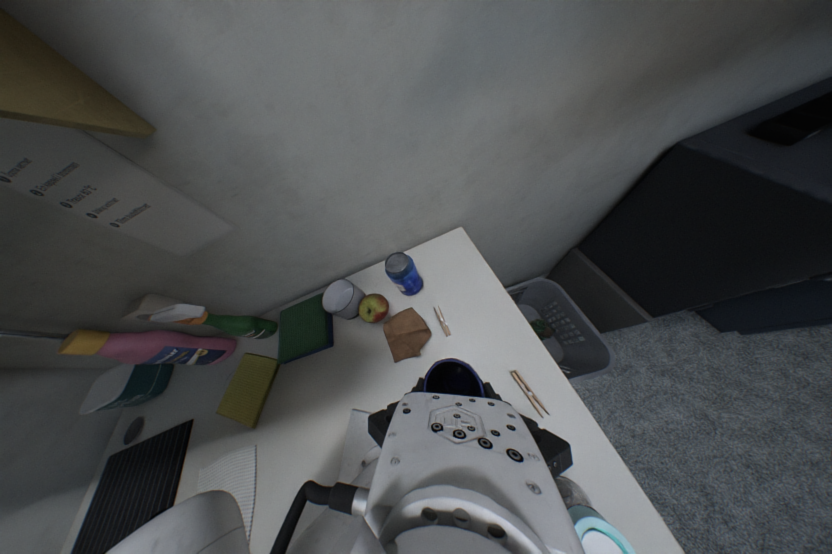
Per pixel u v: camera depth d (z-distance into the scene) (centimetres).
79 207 24.4
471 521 6.2
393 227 44.6
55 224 25.3
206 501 12.6
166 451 45.5
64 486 47.3
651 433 77.7
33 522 42.5
